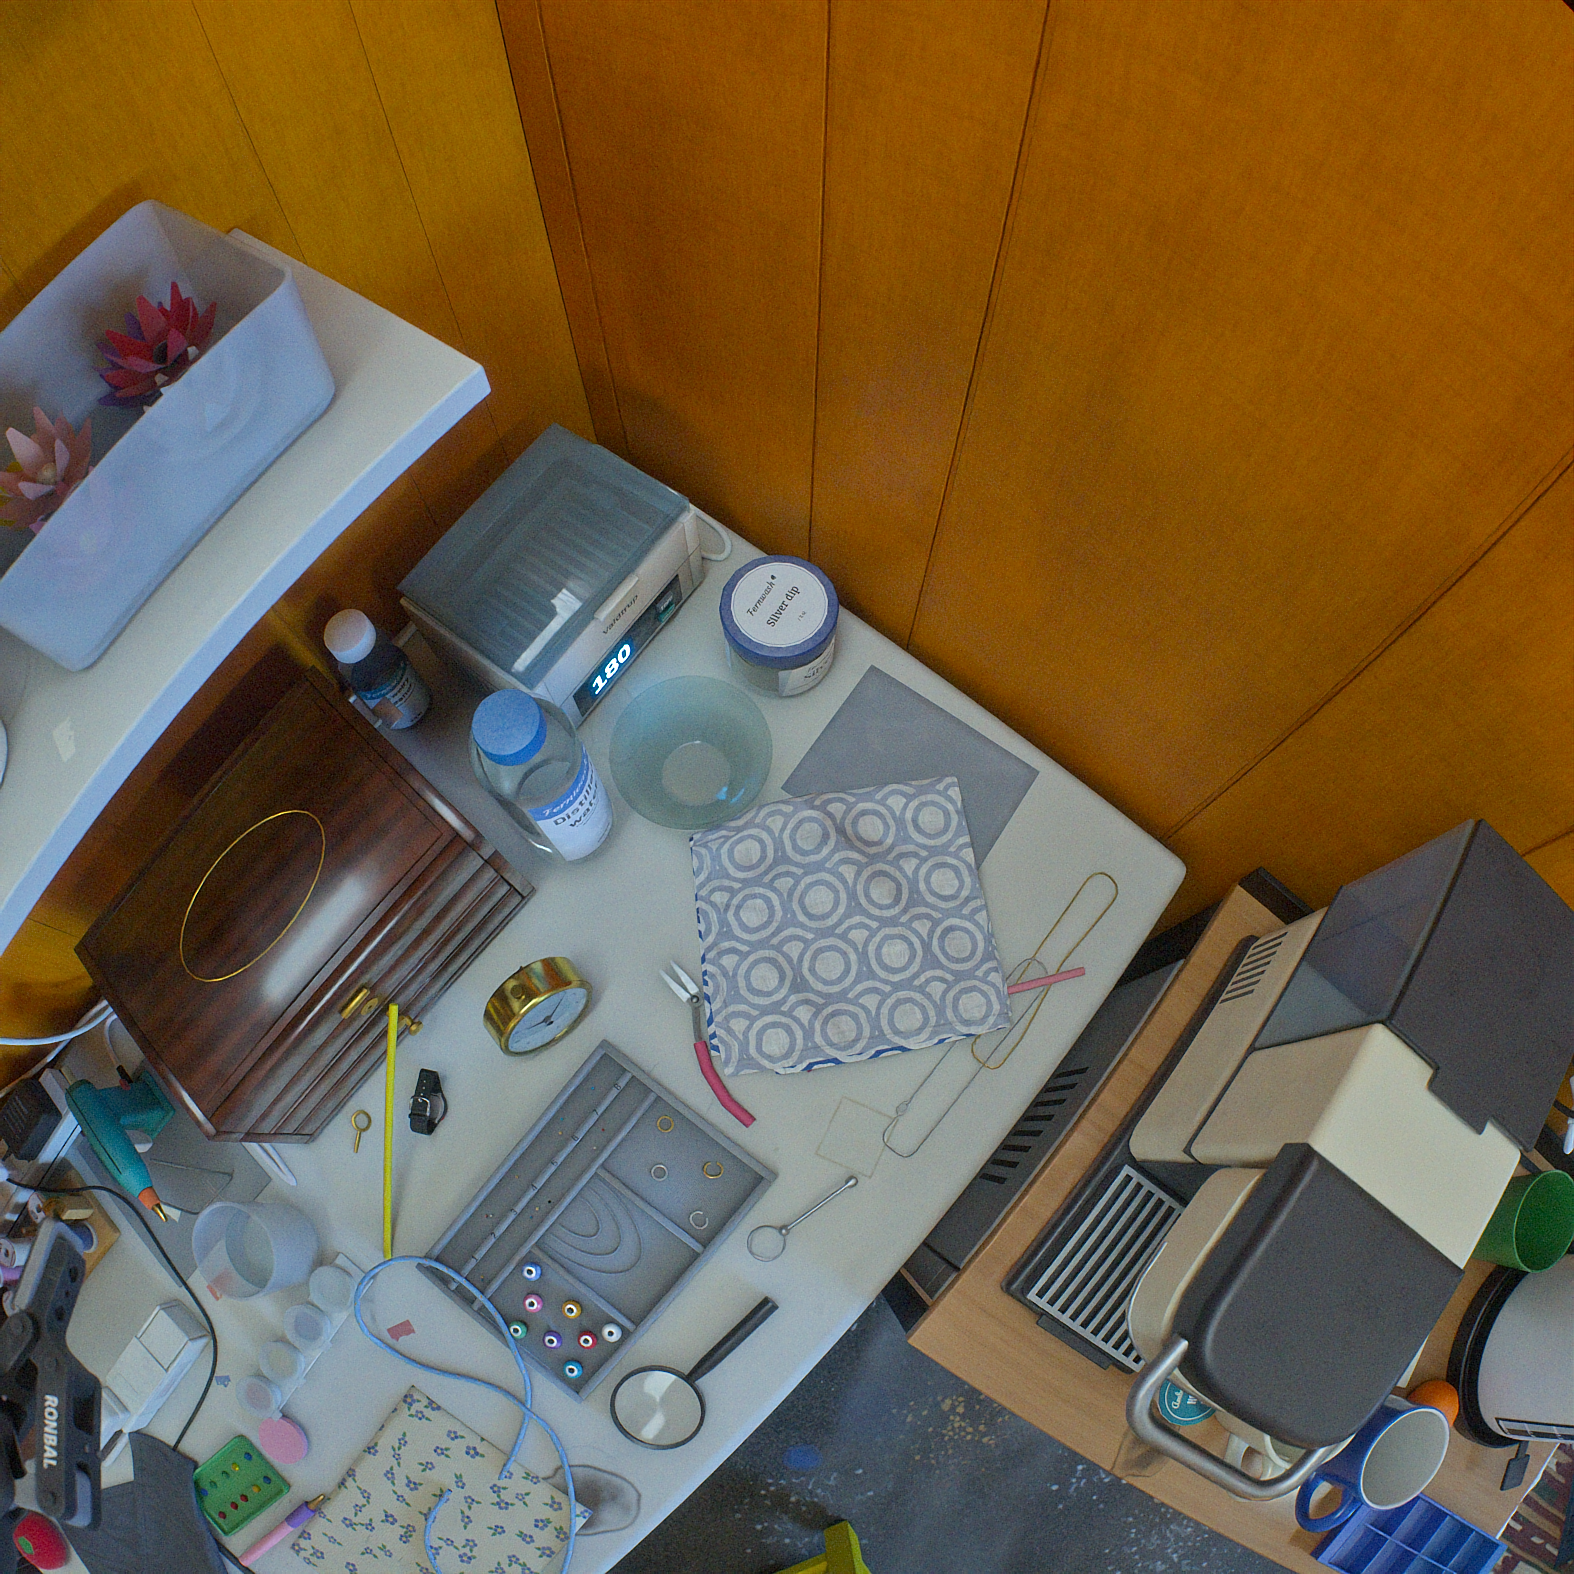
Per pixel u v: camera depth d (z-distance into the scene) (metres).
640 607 0.729
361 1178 0.666
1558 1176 0.499
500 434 0.762
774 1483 1.216
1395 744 0.476
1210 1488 0.530
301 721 0.602
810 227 0.476
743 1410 0.616
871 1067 0.690
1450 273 0.254
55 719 0.334
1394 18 0.186
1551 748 0.380
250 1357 0.618
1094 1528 1.171
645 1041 0.698
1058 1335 0.538
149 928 0.562
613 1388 0.621
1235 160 0.284
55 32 0.241
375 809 0.584
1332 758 0.528
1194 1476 0.535
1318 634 0.462
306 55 0.371
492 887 0.652
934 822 0.736
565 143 0.534
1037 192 0.364
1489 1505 0.492
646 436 0.812
